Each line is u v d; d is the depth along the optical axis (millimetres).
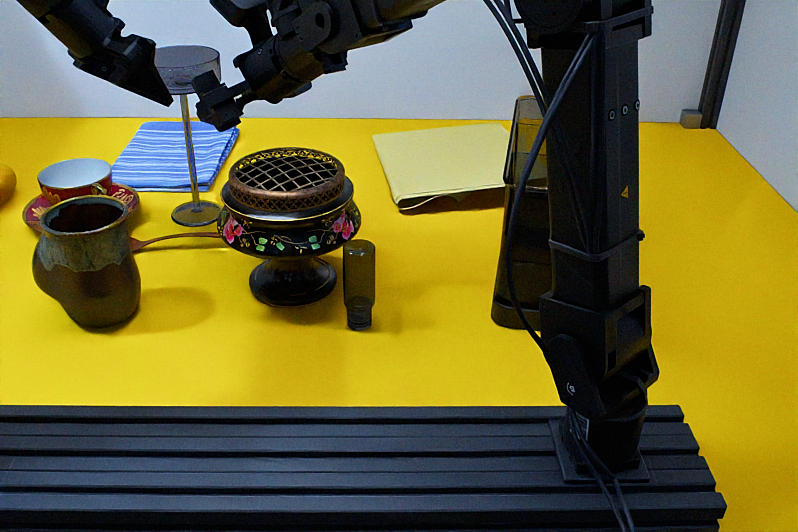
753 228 1078
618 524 618
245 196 822
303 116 1394
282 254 819
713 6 1306
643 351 609
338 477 624
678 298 925
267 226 816
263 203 814
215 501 600
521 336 856
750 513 649
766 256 1013
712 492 616
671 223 1085
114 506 593
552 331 597
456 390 778
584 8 471
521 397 771
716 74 1338
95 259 799
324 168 851
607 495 593
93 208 852
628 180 543
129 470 625
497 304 862
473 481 623
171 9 1290
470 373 801
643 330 594
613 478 601
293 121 1382
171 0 1282
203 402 755
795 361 826
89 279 808
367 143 1304
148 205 1101
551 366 597
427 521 603
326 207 827
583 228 530
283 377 790
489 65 1353
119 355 814
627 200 548
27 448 643
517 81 1369
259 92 798
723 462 699
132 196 1087
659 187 1183
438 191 1085
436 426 676
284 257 821
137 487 612
